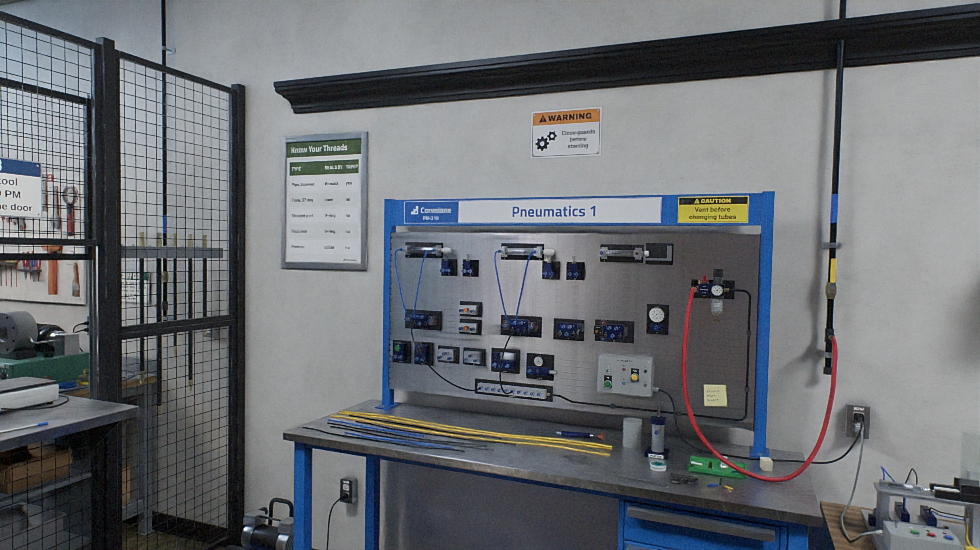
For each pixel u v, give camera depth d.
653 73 2.435
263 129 3.196
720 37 2.275
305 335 3.136
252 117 3.221
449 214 2.637
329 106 3.022
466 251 2.599
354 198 2.993
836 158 2.175
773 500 1.794
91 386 2.593
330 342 3.079
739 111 2.343
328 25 3.027
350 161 2.995
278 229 3.180
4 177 2.207
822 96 2.239
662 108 2.448
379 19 2.918
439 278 2.651
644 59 2.409
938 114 2.111
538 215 2.488
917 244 2.144
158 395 2.904
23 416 2.324
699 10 2.386
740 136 2.344
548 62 2.527
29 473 2.404
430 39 2.821
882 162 2.175
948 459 2.130
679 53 2.347
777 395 2.324
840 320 2.238
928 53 2.105
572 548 2.642
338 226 3.033
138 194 3.547
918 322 2.150
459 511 2.838
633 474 1.983
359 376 3.021
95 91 2.505
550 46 2.611
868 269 2.201
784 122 2.287
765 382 2.190
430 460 2.136
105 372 2.573
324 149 3.050
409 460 2.214
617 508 2.564
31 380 2.519
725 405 2.229
